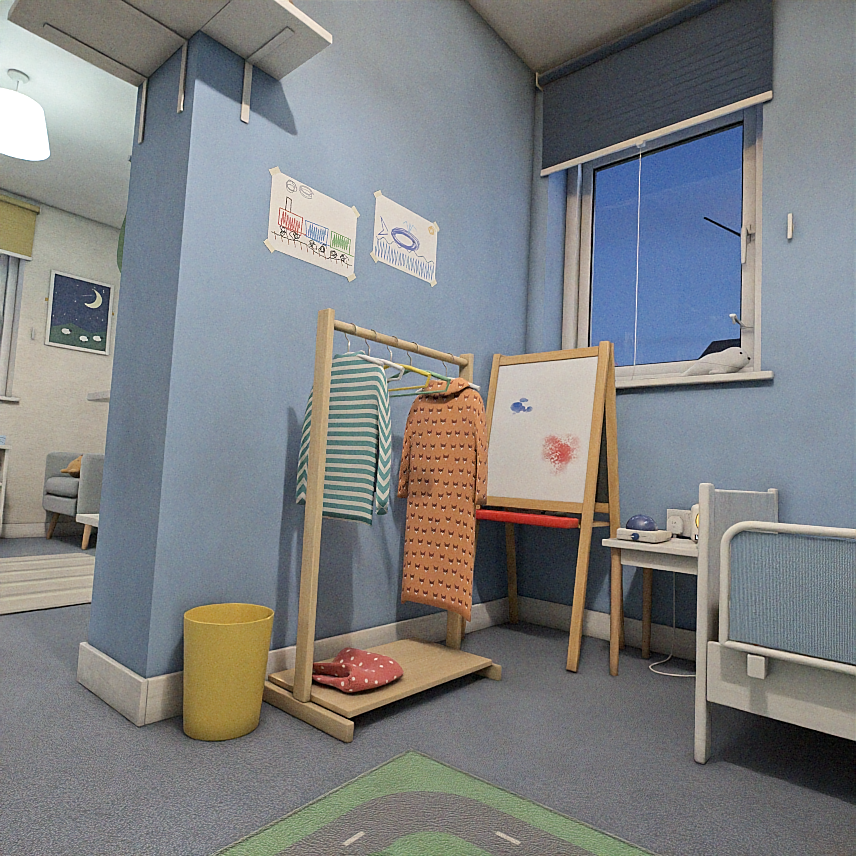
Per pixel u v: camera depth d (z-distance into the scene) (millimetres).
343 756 1154
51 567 2931
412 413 1799
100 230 4376
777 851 920
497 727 1326
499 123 2323
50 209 4128
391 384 1844
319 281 1630
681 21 2104
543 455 1980
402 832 910
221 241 1405
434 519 1697
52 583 2563
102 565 1465
